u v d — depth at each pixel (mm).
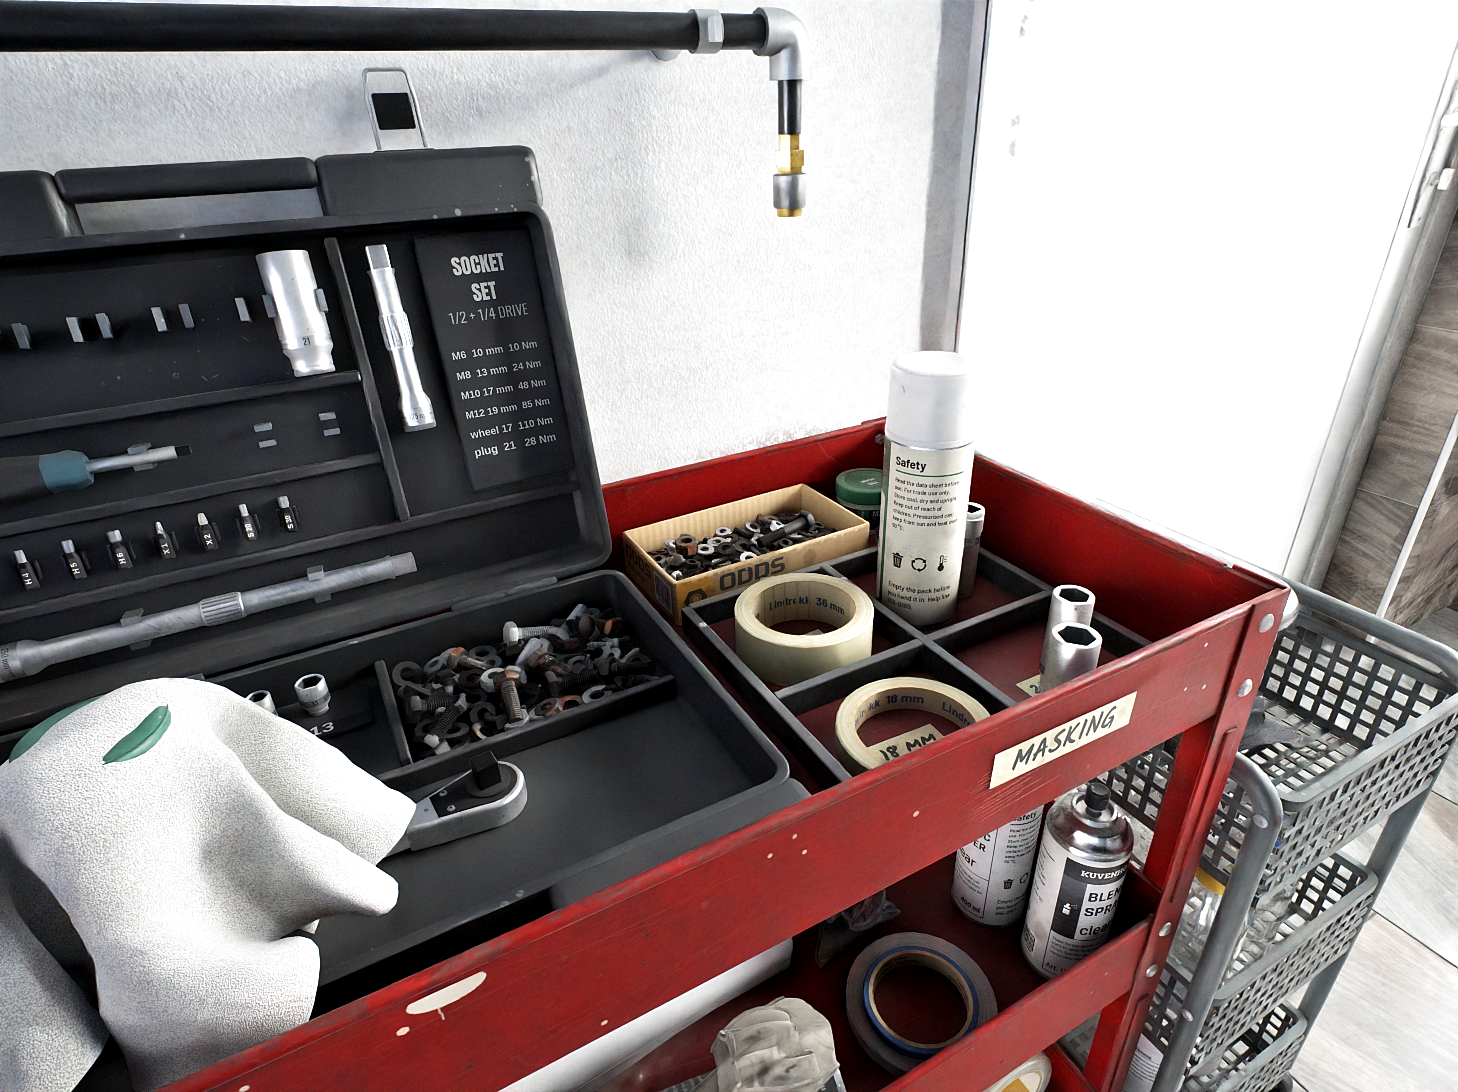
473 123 574
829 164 718
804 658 557
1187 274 1216
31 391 492
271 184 500
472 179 549
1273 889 643
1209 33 1045
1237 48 1079
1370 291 1479
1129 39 820
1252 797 595
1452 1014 1087
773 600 632
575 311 662
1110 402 1250
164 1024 285
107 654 536
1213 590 550
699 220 681
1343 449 1665
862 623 575
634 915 339
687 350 724
